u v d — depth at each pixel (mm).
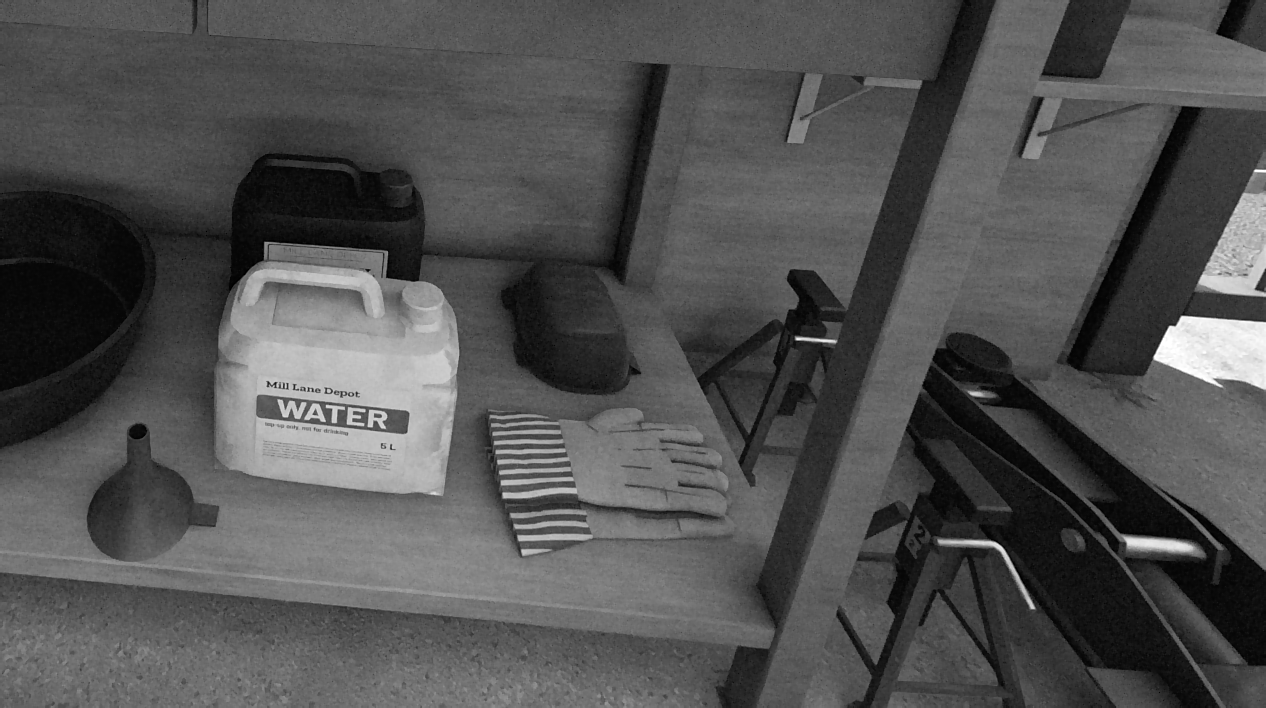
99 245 1140
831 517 685
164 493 801
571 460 868
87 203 1150
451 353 812
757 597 763
